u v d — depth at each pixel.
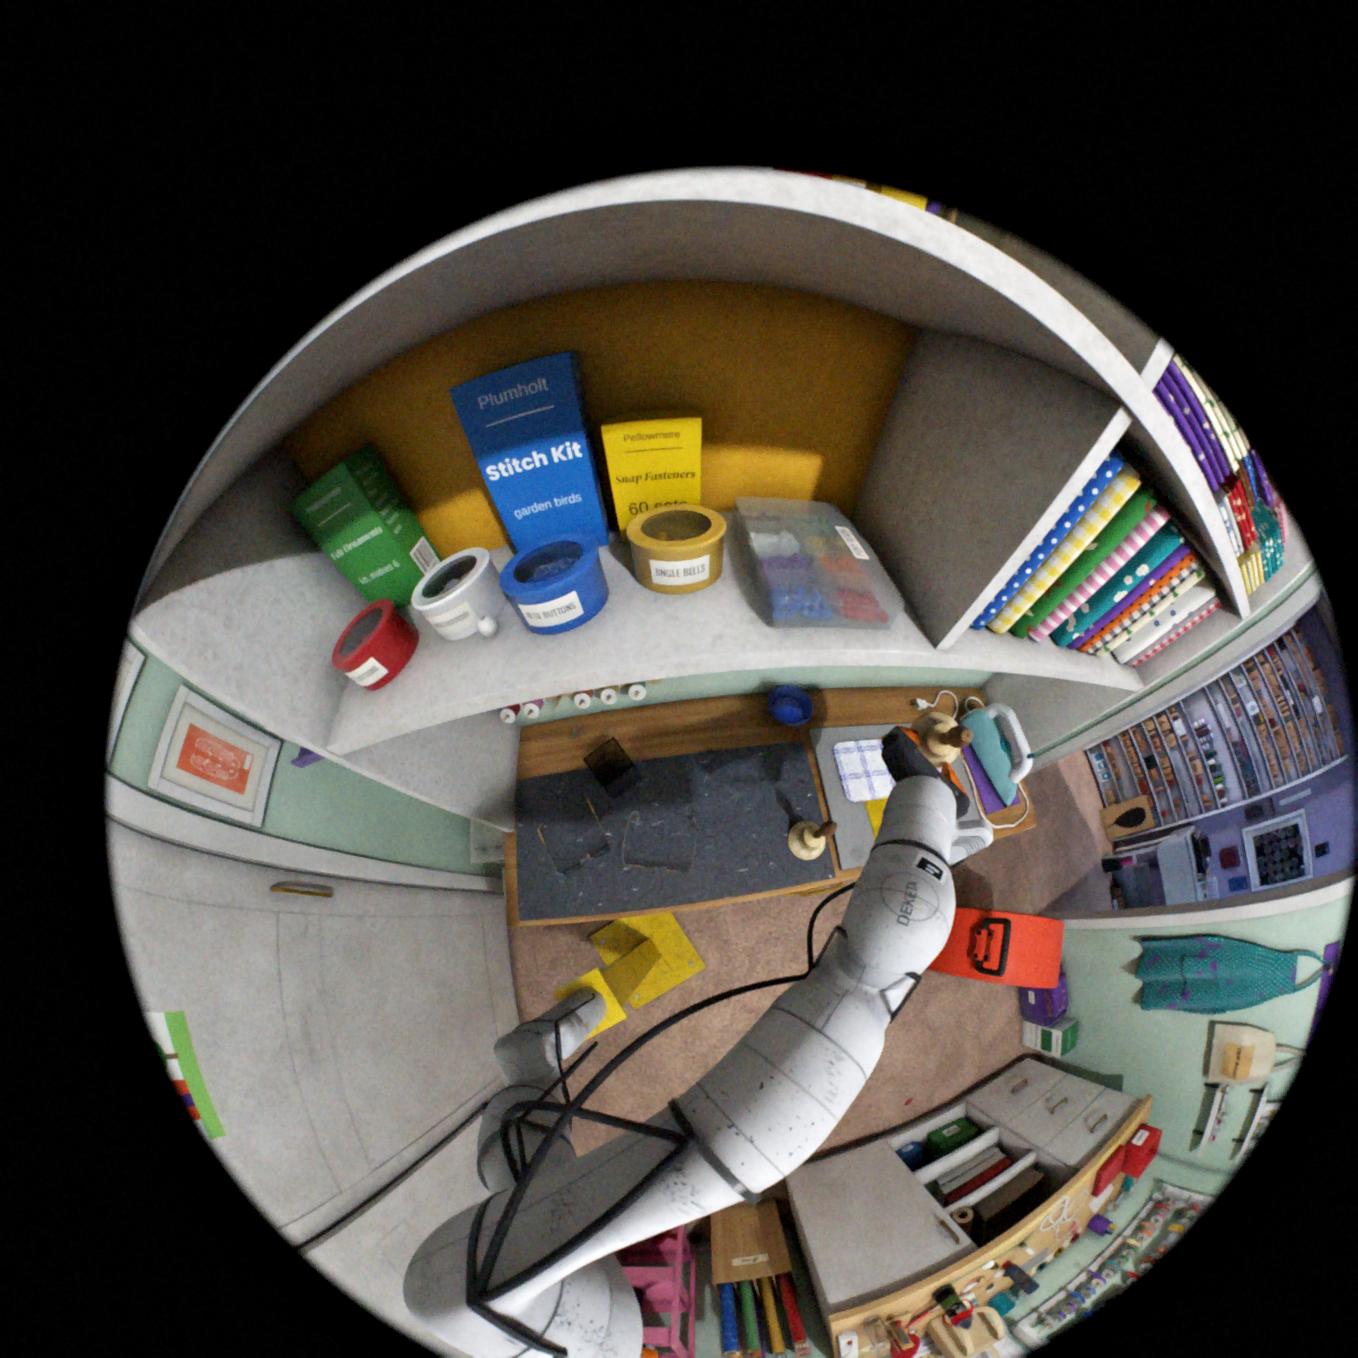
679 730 0.708
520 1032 0.356
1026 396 0.073
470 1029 0.838
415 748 0.344
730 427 0.218
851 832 0.653
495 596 0.235
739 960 1.346
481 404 0.108
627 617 0.251
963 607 0.219
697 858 0.626
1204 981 0.390
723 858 0.630
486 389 0.098
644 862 0.616
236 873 0.204
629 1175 0.078
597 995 0.615
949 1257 0.299
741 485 0.287
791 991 0.160
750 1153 0.088
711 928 1.381
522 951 1.269
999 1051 1.220
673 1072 1.163
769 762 0.698
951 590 0.226
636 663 0.236
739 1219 0.826
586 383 0.147
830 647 0.255
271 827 0.295
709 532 0.226
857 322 0.103
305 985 0.310
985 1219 0.404
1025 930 0.747
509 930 1.291
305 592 0.135
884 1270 0.338
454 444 0.151
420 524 0.211
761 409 0.200
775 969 1.343
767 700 0.748
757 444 0.239
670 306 0.091
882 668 0.715
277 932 0.280
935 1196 0.675
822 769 0.691
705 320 0.108
